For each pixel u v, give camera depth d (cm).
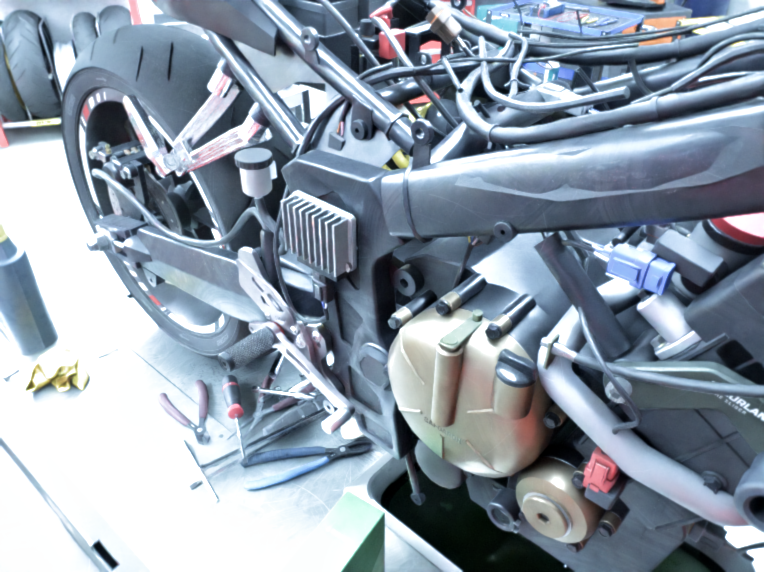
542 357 48.0
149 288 126.8
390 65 58.4
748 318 37.3
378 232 58.4
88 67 98.3
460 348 49.9
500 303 54.1
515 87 54.2
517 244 61.6
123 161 98.8
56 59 368.7
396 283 63.4
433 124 65.3
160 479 103.9
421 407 56.9
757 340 37.6
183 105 88.7
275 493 101.8
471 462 55.9
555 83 63.8
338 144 61.8
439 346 50.1
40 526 173.5
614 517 52.0
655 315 42.0
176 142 77.2
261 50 63.6
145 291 127.8
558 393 47.0
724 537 53.3
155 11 411.5
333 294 67.0
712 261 40.4
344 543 76.2
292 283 78.2
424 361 53.9
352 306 66.5
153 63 90.9
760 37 52.6
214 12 64.9
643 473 44.8
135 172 97.8
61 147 381.7
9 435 111.5
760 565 85.3
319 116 62.0
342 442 110.4
